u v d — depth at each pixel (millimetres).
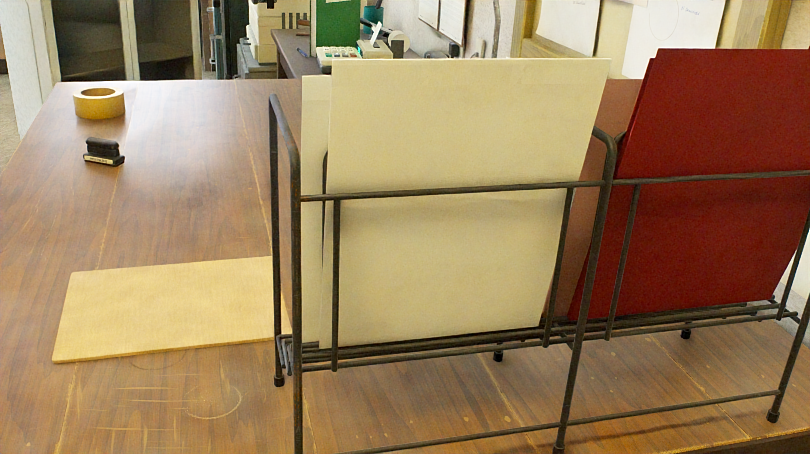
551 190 630
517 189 610
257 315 960
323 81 586
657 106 603
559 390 858
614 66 1417
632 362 916
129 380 830
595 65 567
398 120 554
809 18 971
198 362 868
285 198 1319
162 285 1014
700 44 1156
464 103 559
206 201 1289
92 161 1421
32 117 3404
